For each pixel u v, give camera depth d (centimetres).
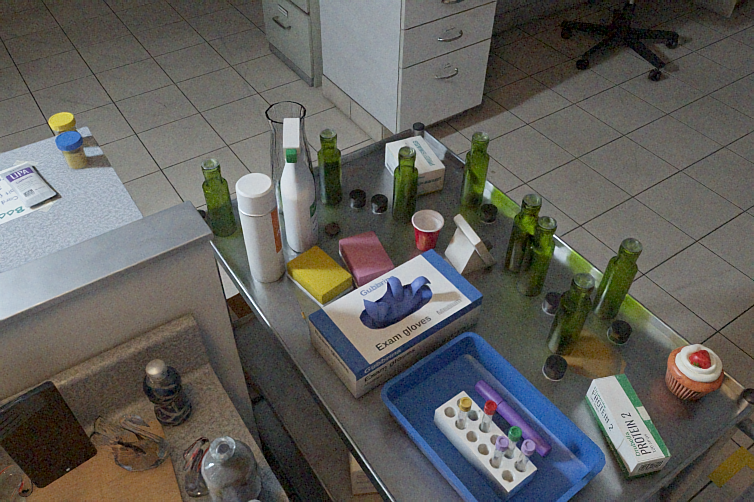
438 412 85.0
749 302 215.5
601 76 316.4
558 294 101.8
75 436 75.1
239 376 99.6
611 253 231.0
